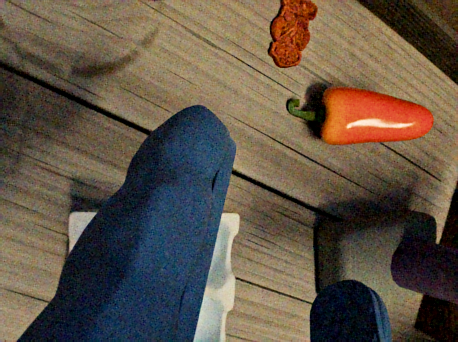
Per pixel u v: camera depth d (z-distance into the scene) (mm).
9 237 209
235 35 259
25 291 213
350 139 259
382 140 260
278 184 278
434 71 340
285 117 278
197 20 248
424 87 335
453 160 356
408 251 265
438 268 240
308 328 294
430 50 396
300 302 290
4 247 208
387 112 249
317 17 285
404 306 337
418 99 332
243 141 265
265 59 269
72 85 219
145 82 236
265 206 274
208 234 54
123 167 233
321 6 286
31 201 213
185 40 245
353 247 258
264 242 275
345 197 304
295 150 283
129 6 230
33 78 216
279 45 268
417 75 331
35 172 213
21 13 206
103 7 224
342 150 300
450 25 353
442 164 349
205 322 247
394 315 333
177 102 245
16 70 211
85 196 225
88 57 222
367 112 250
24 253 212
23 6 206
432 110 340
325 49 290
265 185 278
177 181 54
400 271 265
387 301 273
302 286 290
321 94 290
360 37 303
